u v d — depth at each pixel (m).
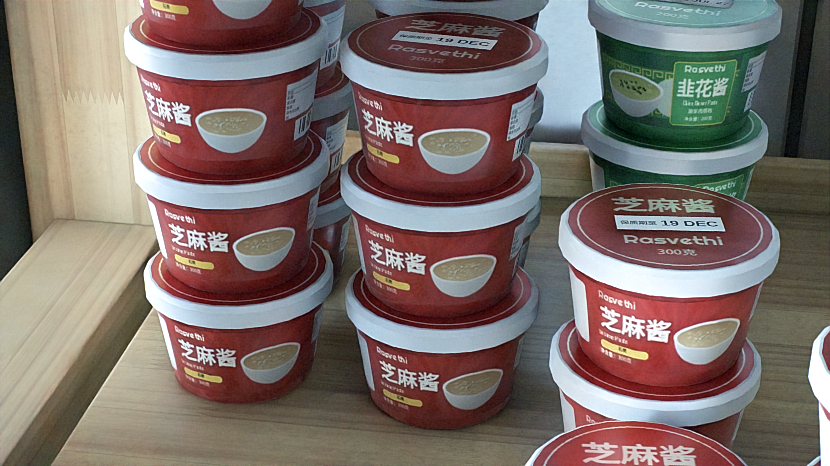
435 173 0.553
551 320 0.695
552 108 0.858
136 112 0.766
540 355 0.666
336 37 0.665
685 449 0.502
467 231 0.561
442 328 0.578
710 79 0.595
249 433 0.606
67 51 0.756
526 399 0.632
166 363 0.657
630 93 0.609
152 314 0.698
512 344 0.598
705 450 0.502
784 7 0.811
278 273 0.603
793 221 0.798
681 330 0.521
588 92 0.850
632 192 0.567
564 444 0.505
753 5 0.610
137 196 0.788
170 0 0.547
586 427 0.514
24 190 0.882
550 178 0.819
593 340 0.542
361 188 0.569
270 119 0.569
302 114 0.583
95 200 0.792
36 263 0.750
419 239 0.562
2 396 0.635
